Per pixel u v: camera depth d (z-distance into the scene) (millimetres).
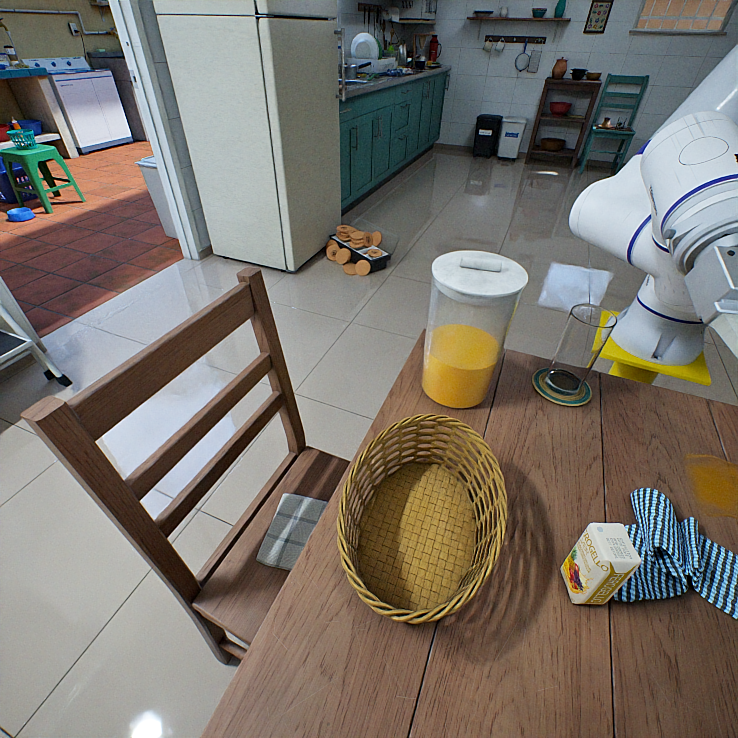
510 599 440
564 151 4694
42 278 2481
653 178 495
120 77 4953
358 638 410
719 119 465
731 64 566
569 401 671
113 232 3043
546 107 4692
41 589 1127
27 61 4329
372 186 3651
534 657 400
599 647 407
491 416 649
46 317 2157
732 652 406
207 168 2321
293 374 1842
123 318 2163
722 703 375
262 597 710
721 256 388
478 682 384
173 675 984
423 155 5081
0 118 4347
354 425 1613
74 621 1068
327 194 2651
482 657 399
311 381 1808
